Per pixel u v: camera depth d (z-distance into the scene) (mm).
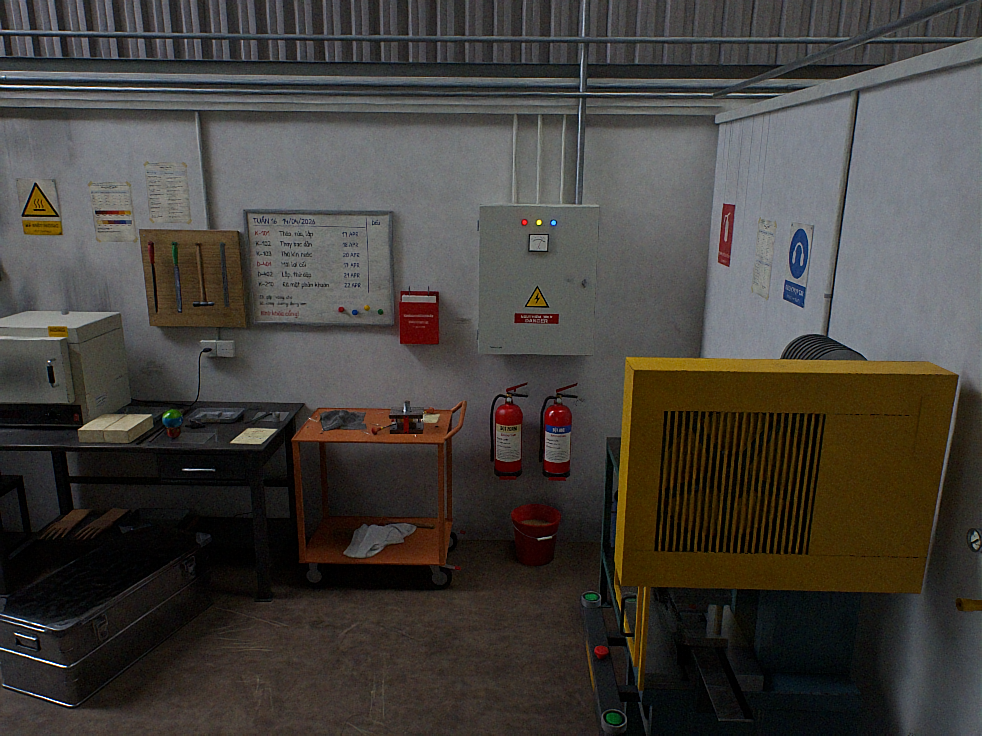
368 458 4110
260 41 3717
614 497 3798
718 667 1823
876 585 1677
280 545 3811
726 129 3498
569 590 3722
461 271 3832
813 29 3634
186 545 3415
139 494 4196
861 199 2140
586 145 3660
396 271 3840
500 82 3572
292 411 3888
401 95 3568
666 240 3768
